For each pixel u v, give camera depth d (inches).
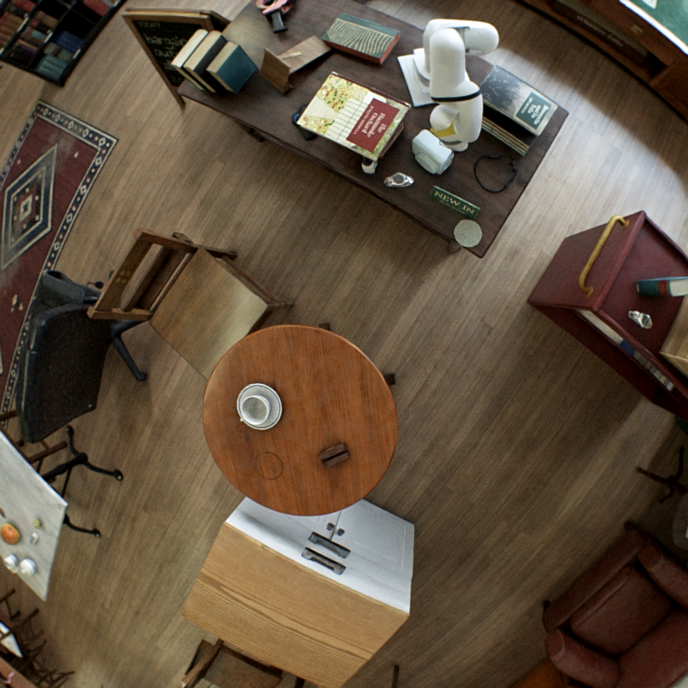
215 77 49.91
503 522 87.04
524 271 81.09
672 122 71.37
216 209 87.23
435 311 84.17
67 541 104.38
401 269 84.09
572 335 76.32
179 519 96.81
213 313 70.75
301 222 85.41
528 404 83.78
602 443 82.50
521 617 89.13
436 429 86.64
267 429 60.05
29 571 70.04
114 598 104.62
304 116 45.92
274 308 75.87
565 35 72.52
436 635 92.30
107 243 91.38
